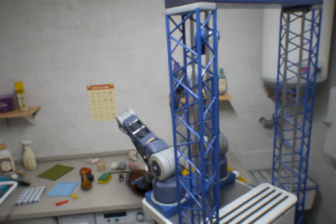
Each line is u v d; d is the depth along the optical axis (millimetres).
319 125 2117
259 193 1066
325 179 2098
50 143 2151
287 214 991
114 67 2012
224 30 1985
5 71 1971
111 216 1613
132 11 1908
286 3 751
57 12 1879
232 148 2264
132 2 1891
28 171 2029
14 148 2144
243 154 2272
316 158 2195
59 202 1588
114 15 1908
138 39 1965
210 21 1961
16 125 2091
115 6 1892
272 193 1064
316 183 2040
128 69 2022
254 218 930
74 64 1987
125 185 1739
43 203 1606
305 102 934
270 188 1098
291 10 903
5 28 1887
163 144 1125
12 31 1896
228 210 981
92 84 2038
